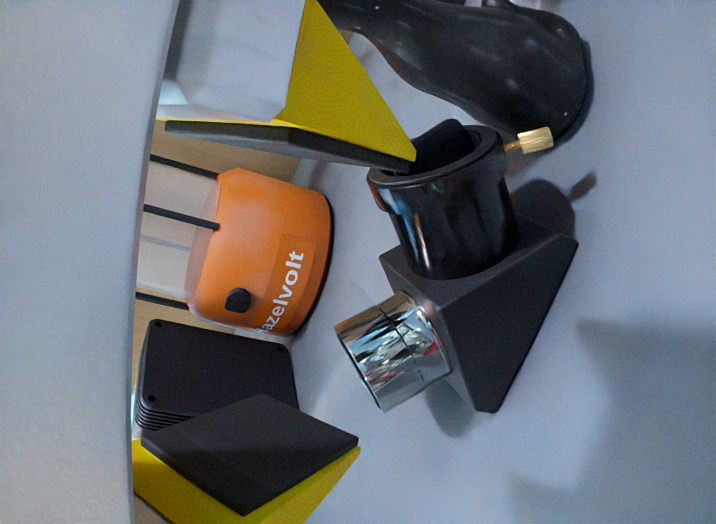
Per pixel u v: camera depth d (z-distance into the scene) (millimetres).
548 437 131
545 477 127
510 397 149
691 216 106
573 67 138
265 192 295
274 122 50
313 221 301
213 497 63
